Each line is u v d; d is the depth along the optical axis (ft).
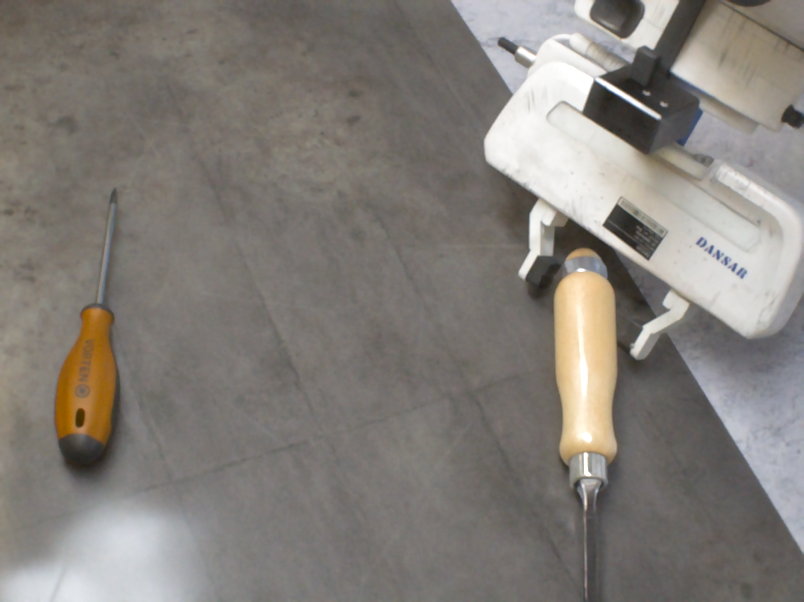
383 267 2.810
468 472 2.542
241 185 2.906
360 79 3.128
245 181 2.913
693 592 2.432
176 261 2.770
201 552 2.392
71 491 2.436
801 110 3.217
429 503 2.496
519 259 2.856
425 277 2.805
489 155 2.750
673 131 2.353
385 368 2.663
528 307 2.784
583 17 2.605
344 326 2.714
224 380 2.612
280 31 3.201
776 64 2.443
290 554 2.408
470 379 2.667
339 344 2.687
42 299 2.682
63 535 2.382
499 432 2.601
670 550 2.481
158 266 2.758
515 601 2.393
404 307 2.755
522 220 2.920
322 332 2.700
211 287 2.739
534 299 2.797
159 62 3.105
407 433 2.581
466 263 2.836
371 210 2.897
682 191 2.573
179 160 2.932
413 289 2.784
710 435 2.639
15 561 2.341
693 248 2.554
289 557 2.404
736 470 2.596
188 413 2.560
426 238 2.866
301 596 2.361
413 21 3.263
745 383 2.723
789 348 2.786
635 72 2.349
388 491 2.503
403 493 2.503
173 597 2.334
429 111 3.087
